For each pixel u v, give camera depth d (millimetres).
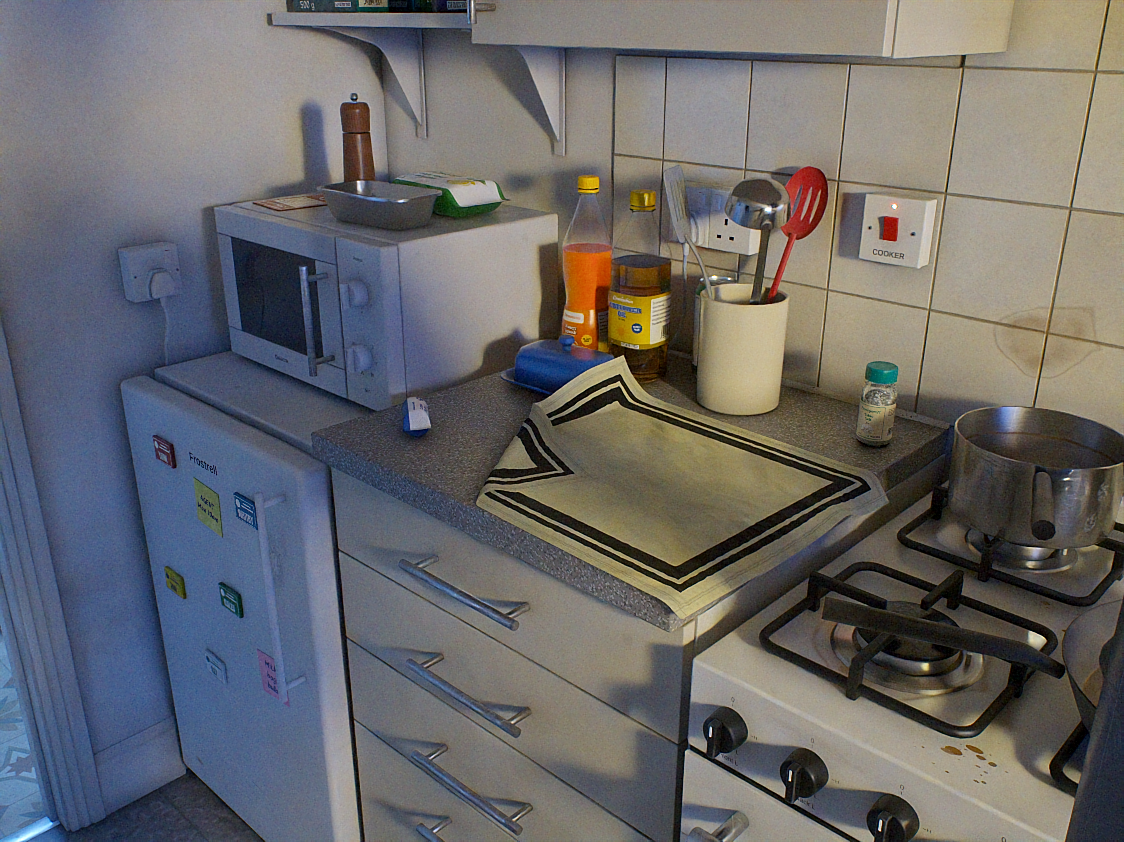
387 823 1549
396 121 1989
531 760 1240
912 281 1341
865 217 1329
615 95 1597
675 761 1055
